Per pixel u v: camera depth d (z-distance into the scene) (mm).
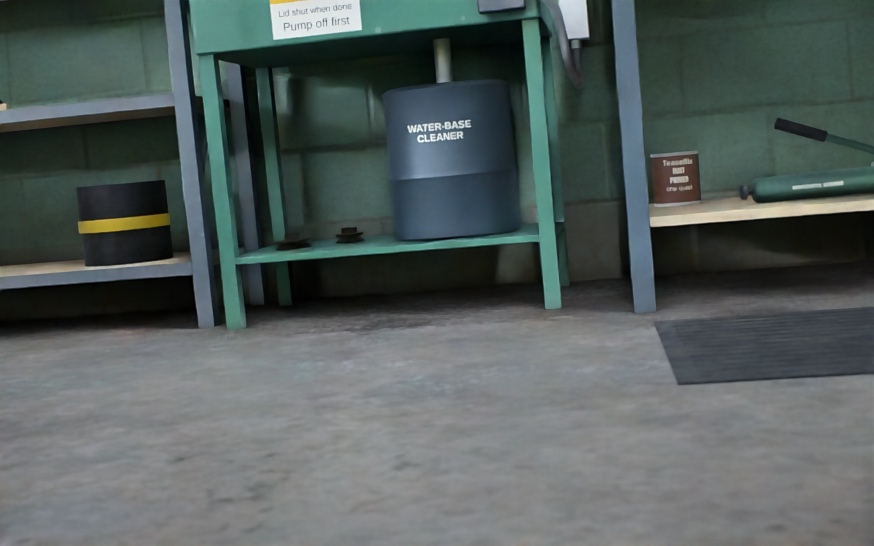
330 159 3132
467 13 2506
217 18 2600
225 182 2649
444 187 2634
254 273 3156
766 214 2358
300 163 3147
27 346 2720
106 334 2815
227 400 1821
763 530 1002
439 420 1544
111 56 3206
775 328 2011
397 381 1853
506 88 2704
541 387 1703
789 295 2431
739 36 2922
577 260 3048
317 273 3170
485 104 2641
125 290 3269
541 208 2534
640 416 1464
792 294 2442
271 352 2283
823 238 2938
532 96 2513
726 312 2273
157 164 3216
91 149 3244
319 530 1114
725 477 1168
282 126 3145
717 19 2927
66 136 3252
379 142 3104
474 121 2629
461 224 2640
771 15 2904
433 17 2519
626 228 3018
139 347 2528
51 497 1326
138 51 3191
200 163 2756
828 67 2894
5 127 3077
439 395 1711
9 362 2476
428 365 1975
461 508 1144
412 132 2648
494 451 1355
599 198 3022
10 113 2799
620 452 1300
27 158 3279
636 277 2363
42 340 2810
